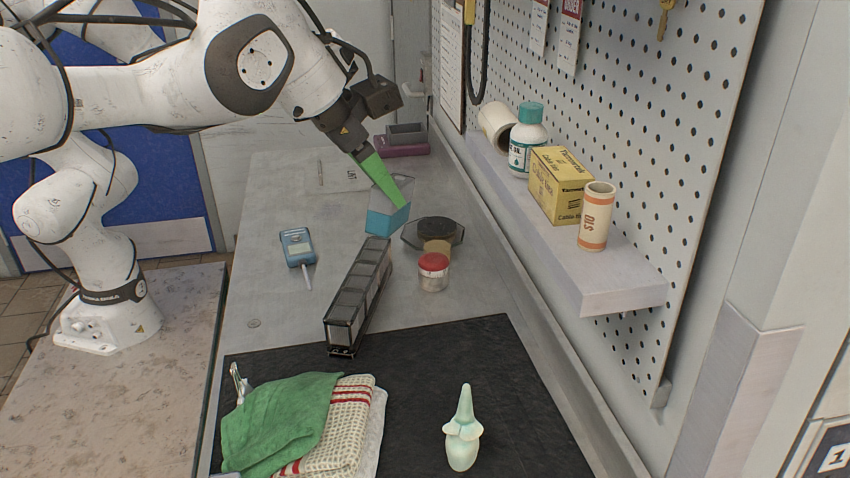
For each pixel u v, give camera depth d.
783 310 0.473
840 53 0.377
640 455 0.713
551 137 0.824
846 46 0.372
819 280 0.464
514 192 0.741
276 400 0.792
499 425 0.825
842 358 0.530
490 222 1.194
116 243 1.113
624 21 0.595
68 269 2.759
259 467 0.712
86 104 0.549
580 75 0.710
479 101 1.023
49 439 0.990
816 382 0.540
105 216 2.655
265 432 0.744
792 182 0.430
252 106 0.583
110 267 1.118
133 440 0.990
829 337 0.507
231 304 1.077
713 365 0.544
